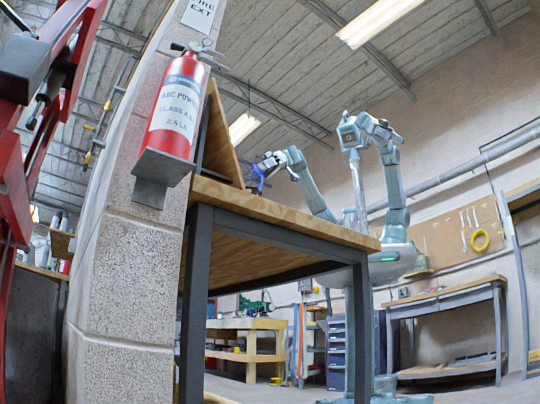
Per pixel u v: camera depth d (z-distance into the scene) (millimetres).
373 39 3058
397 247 1260
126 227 471
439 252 2739
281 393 2790
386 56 3272
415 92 3491
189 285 553
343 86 3826
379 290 3244
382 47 3155
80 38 775
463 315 2314
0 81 411
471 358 1876
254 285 1305
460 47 2849
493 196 2313
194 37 726
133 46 3199
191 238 603
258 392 2845
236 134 3630
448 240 2687
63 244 2407
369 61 3343
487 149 2515
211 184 618
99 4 698
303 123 4520
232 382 3528
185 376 475
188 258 590
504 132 2354
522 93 2171
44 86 806
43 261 4203
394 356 2634
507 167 2281
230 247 904
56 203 7381
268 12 2825
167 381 415
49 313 1047
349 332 1420
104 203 458
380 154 1427
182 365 495
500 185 2323
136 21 2830
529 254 1899
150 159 460
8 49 406
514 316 1850
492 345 1935
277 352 3850
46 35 568
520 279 1600
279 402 2322
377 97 3900
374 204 3387
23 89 448
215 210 641
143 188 508
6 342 776
